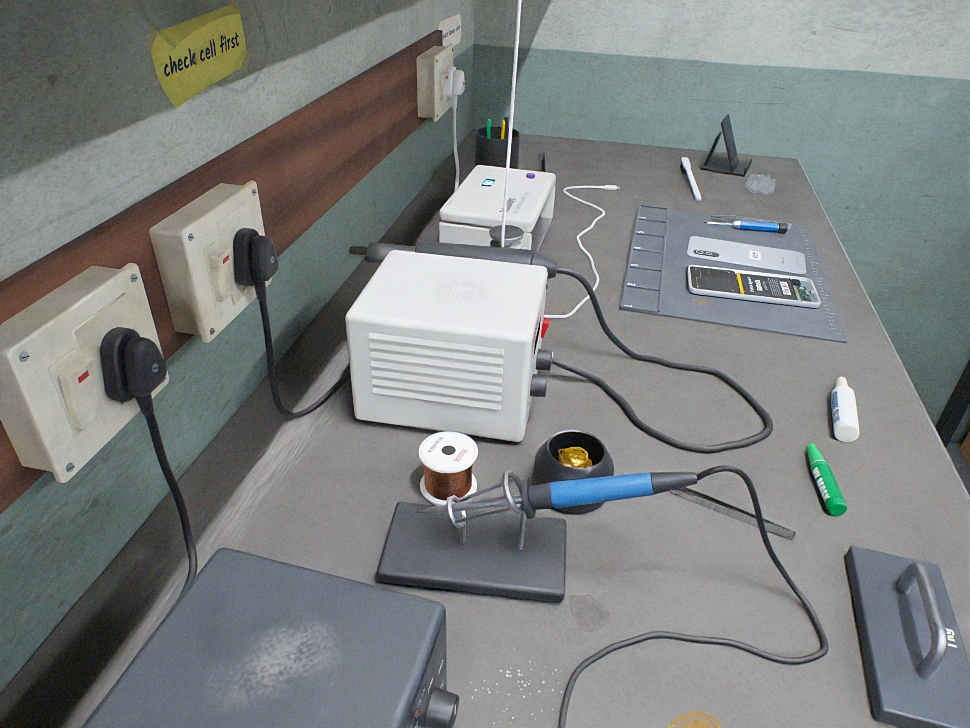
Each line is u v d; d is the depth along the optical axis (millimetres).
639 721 439
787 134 1390
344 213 886
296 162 707
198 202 543
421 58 1034
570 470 564
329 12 762
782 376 762
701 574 536
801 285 930
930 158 1358
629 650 480
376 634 378
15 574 442
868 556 537
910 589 506
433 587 510
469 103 1467
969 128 1316
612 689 456
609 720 439
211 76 566
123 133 480
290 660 364
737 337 827
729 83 1362
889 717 438
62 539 479
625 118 1440
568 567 537
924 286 1496
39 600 466
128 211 484
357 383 640
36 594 462
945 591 512
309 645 372
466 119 1461
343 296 882
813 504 601
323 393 712
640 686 458
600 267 971
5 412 393
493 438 650
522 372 600
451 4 1226
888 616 492
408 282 653
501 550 529
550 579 508
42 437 392
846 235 1473
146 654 365
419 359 611
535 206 954
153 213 502
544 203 994
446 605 506
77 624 484
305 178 732
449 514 505
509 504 486
